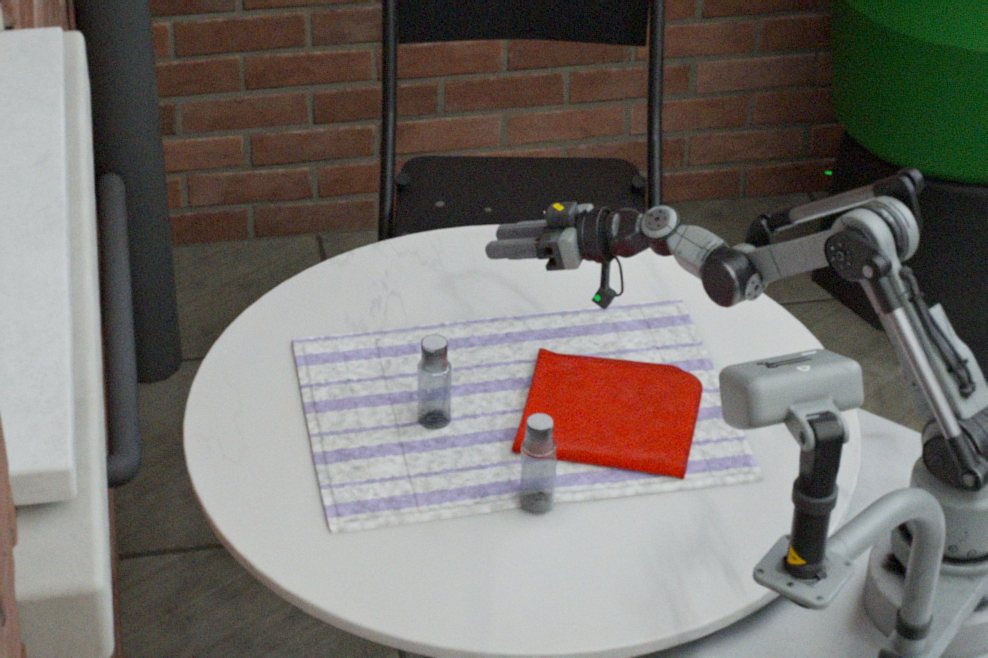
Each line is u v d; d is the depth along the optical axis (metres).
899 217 1.828
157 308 3.263
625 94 3.631
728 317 2.280
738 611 1.913
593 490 2.035
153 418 3.267
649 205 2.959
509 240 2.128
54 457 1.328
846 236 1.809
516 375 2.183
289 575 1.938
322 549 1.968
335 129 3.570
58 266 1.502
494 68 3.555
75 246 1.594
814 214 1.957
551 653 1.862
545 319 2.265
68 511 1.346
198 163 3.561
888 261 1.785
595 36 2.986
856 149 3.420
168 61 3.440
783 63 3.650
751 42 3.615
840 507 2.026
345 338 2.232
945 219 3.354
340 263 2.355
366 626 1.886
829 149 3.776
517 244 2.118
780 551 1.578
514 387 2.166
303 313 2.276
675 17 3.559
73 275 1.562
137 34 2.987
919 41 3.138
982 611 1.898
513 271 2.347
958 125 3.209
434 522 2.001
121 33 2.971
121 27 2.966
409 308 2.286
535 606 1.909
